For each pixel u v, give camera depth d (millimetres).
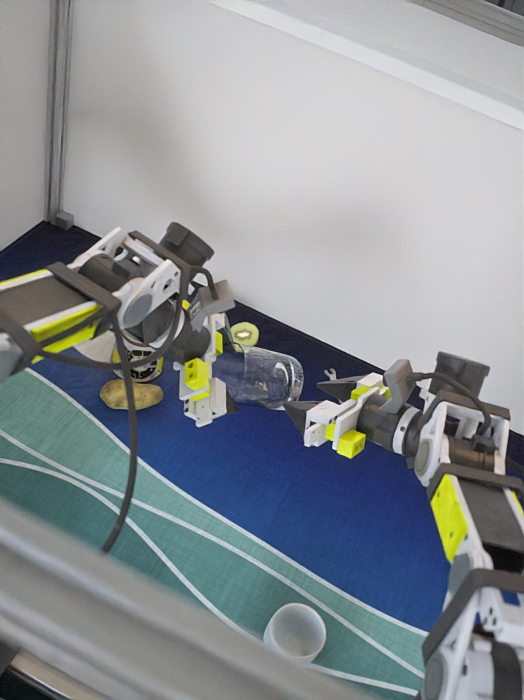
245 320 1384
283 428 1204
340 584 1012
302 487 1123
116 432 1110
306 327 1391
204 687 201
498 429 709
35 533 222
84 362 582
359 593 1009
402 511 1137
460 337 1262
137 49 1165
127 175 1335
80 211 1439
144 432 1124
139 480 1056
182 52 1137
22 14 1089
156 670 201
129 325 685
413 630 986
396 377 757
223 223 1316
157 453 1100
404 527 1114
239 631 216
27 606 205
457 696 496
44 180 1388
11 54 1110
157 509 1027
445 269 1191
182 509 1038
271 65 1092
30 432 1069
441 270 1195
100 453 1073
